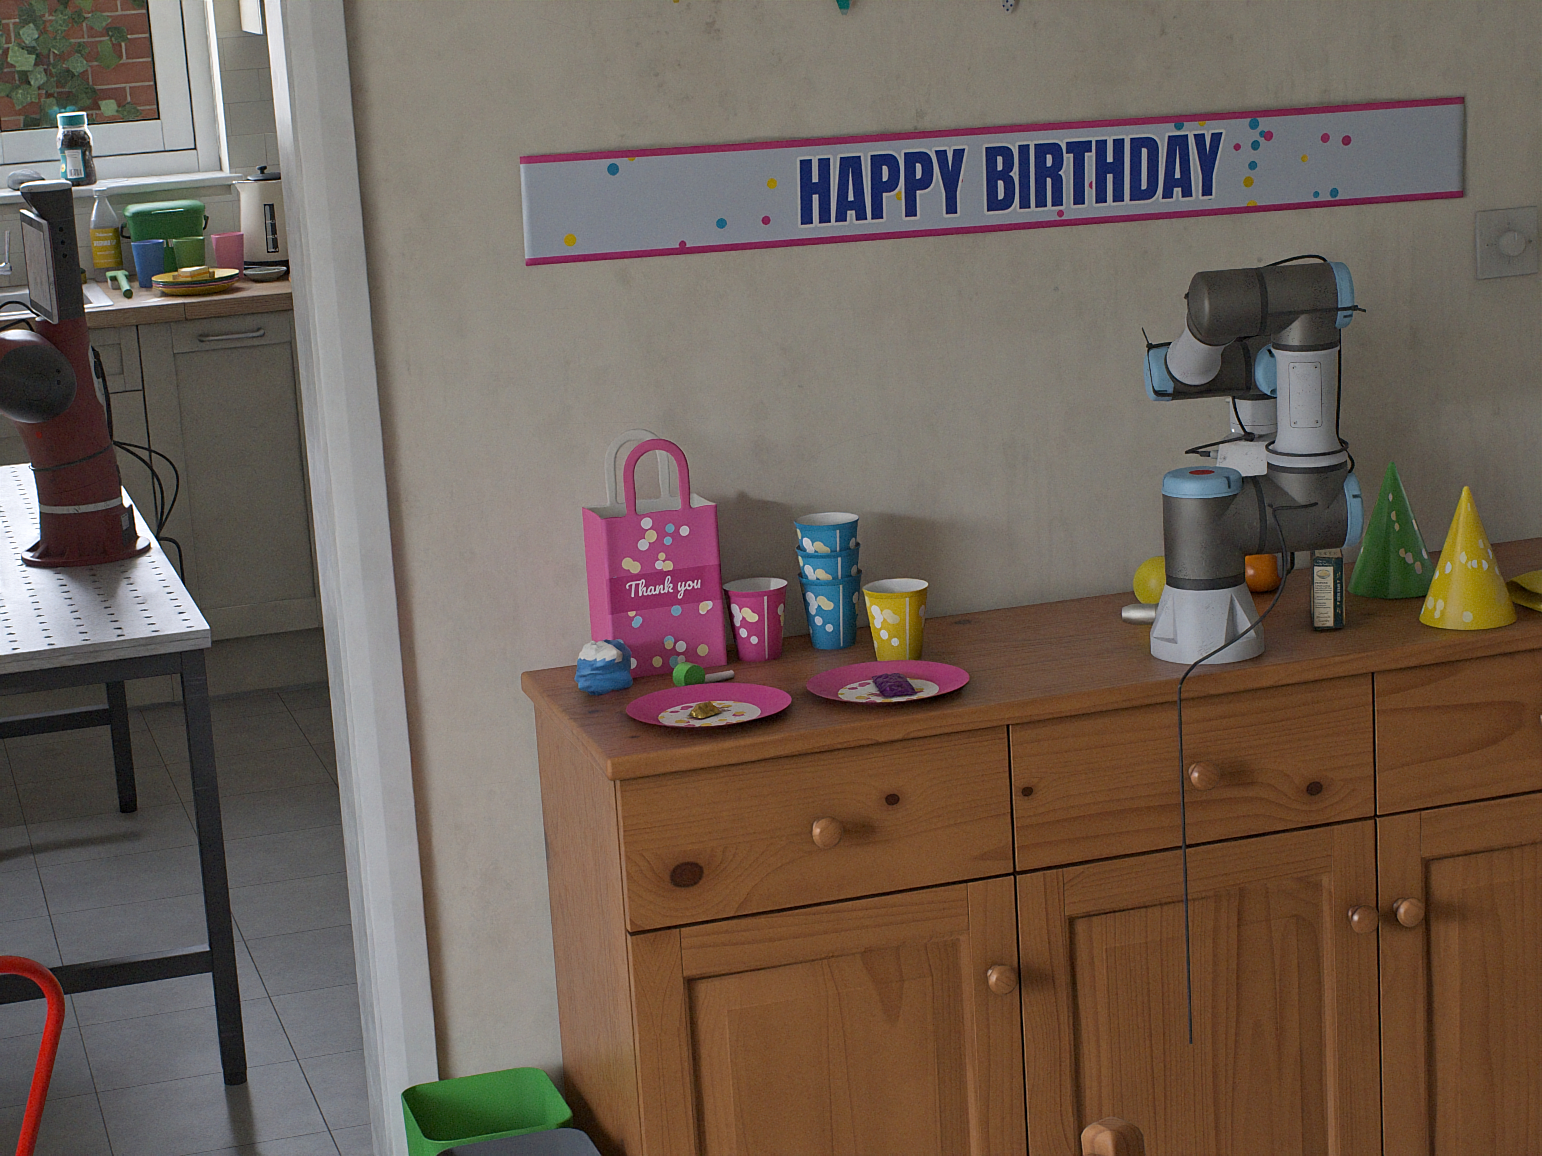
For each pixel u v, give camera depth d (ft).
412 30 11.549
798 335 12.209
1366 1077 11.974
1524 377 13.178
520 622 12.102
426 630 11.999
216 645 23.050
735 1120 11.242
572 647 12.183
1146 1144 11.754
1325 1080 11.954
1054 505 12.663
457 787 12.155
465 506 11.951
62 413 16.195
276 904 18.327
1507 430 13.202
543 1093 12.294
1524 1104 12.212
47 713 20.163
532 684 11.878
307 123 11.460
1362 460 13.030
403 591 11.944
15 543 17.387
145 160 24.366
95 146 24.274
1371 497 13.075
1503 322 13.099
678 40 11.847
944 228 12.284
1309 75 12.629
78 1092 15.593
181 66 24.348
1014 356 12.489
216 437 22.571
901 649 11.795
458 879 12.228
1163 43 12.420
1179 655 11.562
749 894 11.086
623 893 11.017
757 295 12.129
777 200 12.055
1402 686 11.695
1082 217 12.451
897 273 12.279
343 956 17.353
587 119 11.803
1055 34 12.281
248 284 22.947
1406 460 13.090
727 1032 11.169
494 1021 12.384
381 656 11.910
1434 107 12.796
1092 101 12.379
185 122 24.438
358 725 11.954
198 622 15.185
